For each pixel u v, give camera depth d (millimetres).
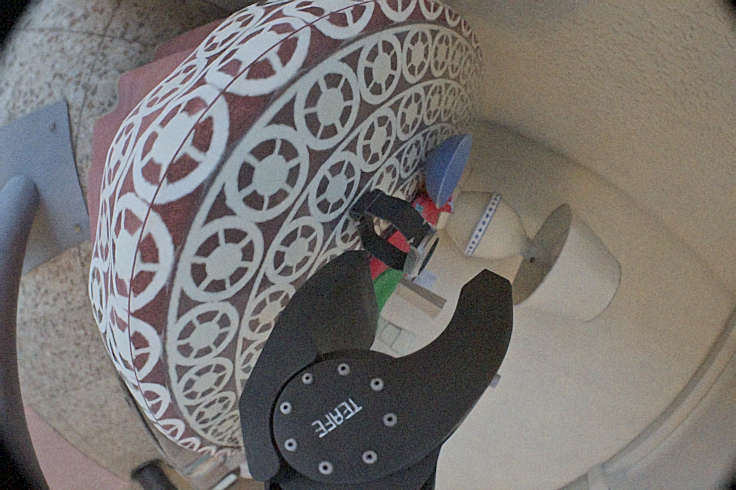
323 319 103
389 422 57
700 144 138
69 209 292
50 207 233
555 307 400
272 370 75
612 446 564
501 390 807
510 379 788
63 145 219
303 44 81
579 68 233
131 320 68
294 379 72
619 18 101
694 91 88
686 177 225
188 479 589
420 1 116
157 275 76
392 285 372
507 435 808
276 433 56
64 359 306
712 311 348
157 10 248
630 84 181
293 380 71
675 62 84
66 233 298
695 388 328
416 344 941
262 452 50
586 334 648
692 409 337
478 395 61
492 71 394
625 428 542
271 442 53
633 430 518
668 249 473
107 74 247
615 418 575
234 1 326
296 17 75
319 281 116
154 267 73
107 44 197
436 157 250
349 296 124
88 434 341
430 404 61
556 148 598
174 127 64
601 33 142
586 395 648
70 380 317
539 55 265
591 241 362
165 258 77
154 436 298
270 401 65
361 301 136
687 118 131
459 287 838
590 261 350
